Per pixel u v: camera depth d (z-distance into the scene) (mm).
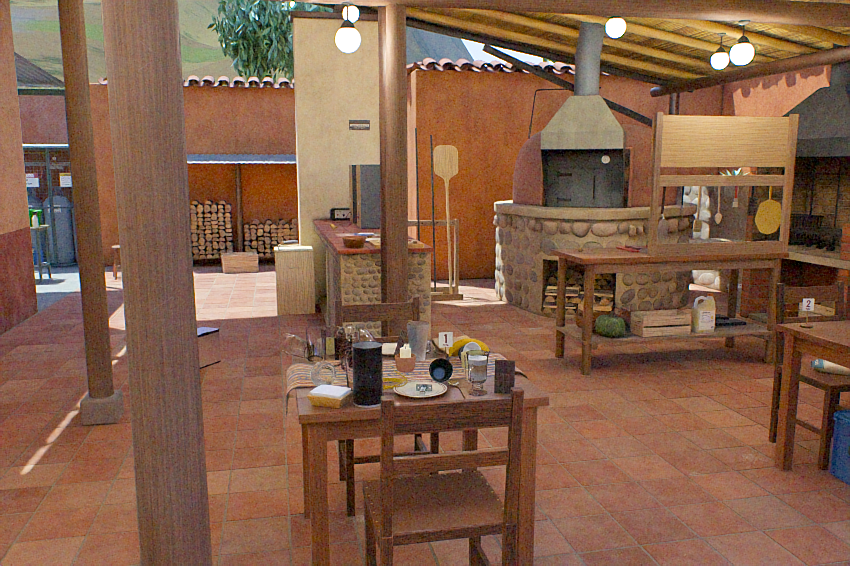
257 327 6925
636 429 4212
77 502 3300
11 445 3980
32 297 7519
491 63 9532
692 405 4636
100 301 4225
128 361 1339
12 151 7094
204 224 11039
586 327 5253
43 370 5460
